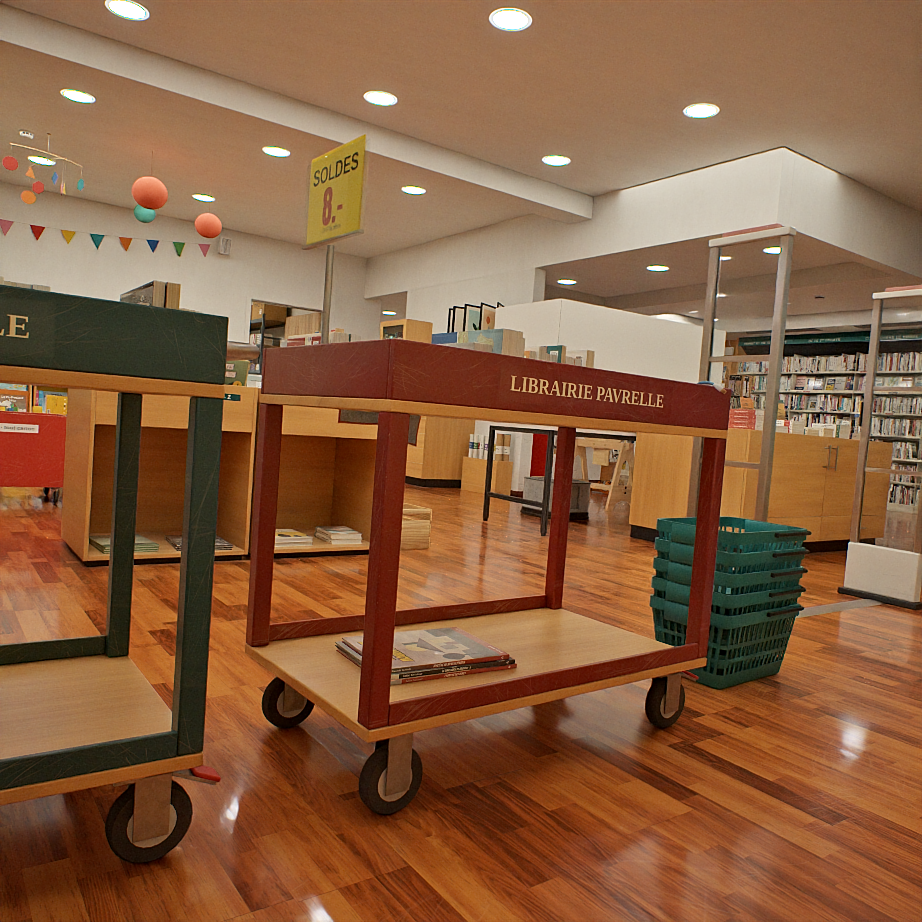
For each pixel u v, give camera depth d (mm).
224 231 9339
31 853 1175
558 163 6164
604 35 4125
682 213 6158
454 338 1529
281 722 1695
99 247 8550
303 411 3627
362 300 10506
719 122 5138
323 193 1480
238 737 1645
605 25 4022
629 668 1683
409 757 1372
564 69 4551
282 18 4201
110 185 7802
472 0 3880
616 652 1845
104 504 3688
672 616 2282
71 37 4464
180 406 3295
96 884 1113
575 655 1795
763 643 2296
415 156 5867
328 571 3431
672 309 9489
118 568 1529
